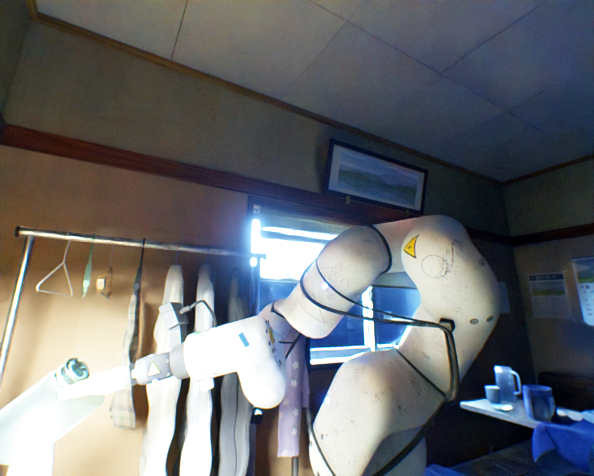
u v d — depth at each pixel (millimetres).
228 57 1531
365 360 395
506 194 2924
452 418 1991
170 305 535
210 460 805
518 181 2844
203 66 1589
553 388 2382
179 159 1486
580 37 1394
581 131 2113
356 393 381
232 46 1466
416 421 382
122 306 1241
